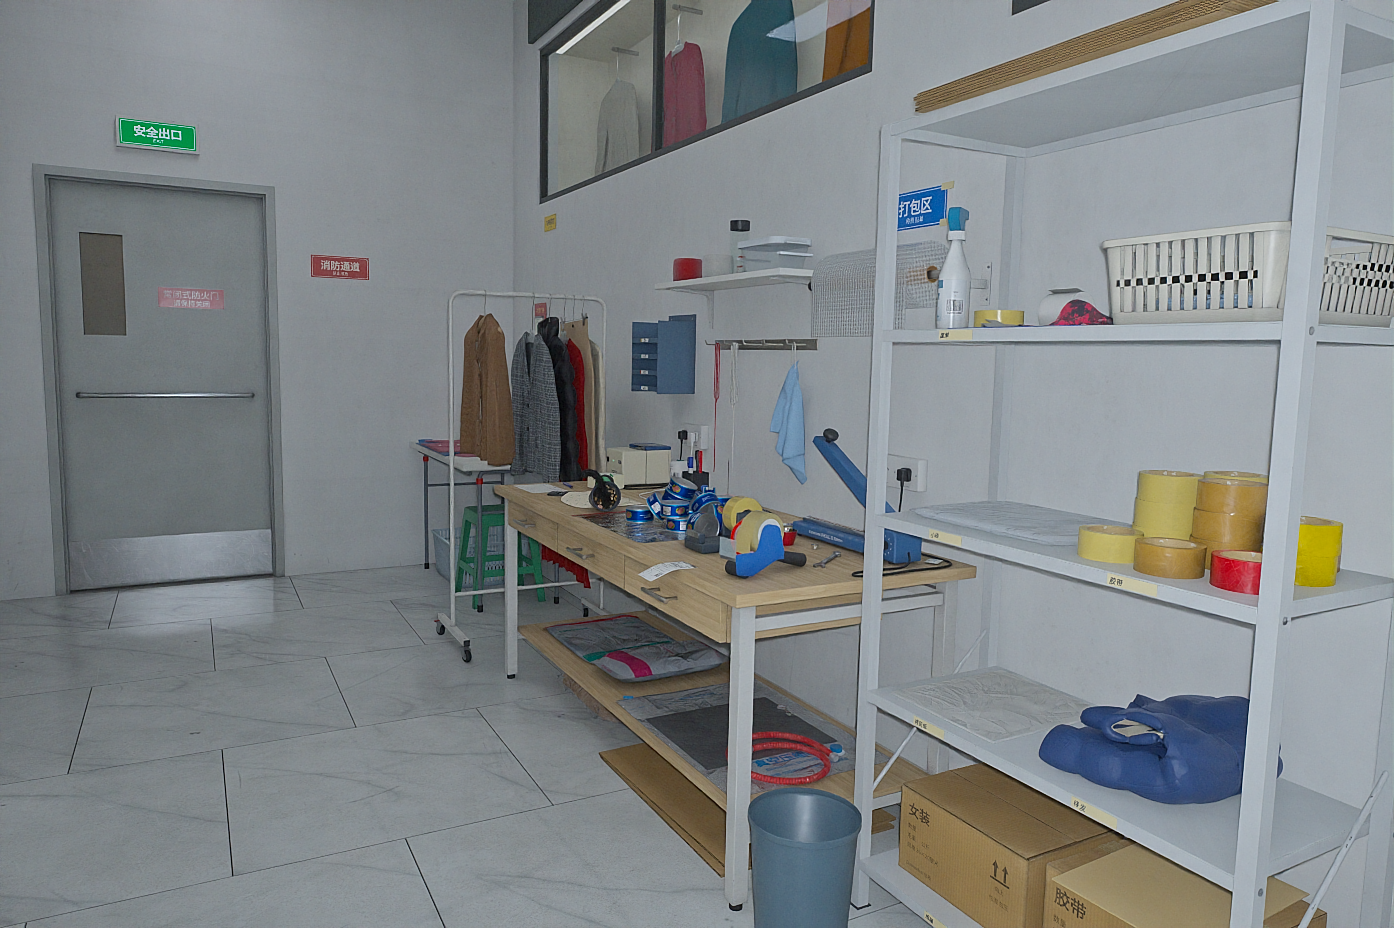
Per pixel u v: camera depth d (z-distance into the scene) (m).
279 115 4.905
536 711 3.285
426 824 2.485
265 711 3.233
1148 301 1.486
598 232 4.426
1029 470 2.196
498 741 3.025
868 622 2.077
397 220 5.241
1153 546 1.496
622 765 2.828
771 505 3.181
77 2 4.446
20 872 2.220
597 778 2.776
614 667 3.016
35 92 4.405
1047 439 2.147
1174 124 1.822
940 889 1.989
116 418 4.743
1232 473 1.724
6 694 3.339
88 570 4.752
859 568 2.272
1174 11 1.372
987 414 2.306
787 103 3.040
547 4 4.845
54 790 2.630
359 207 5.139
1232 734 1.602
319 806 2.571
